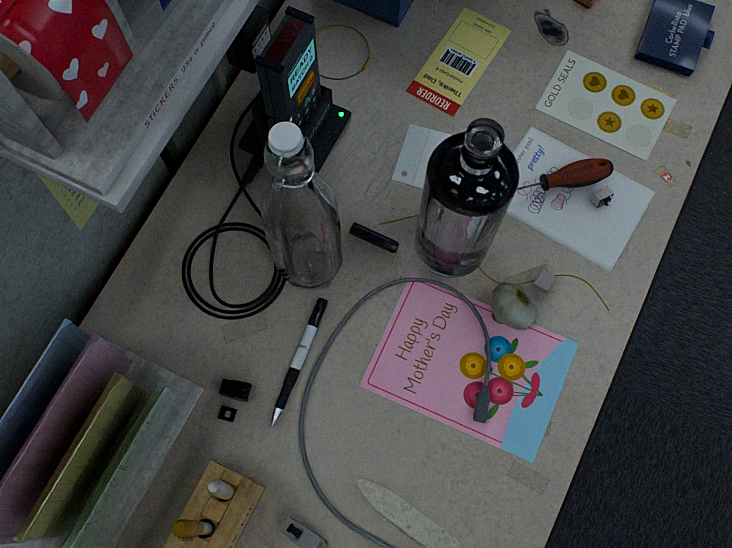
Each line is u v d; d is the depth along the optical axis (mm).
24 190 641
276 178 567
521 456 743
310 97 781
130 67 530
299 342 779
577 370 771
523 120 857
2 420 578
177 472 739
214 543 670
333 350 777
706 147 849
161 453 737
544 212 823
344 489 735
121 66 491
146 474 731
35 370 594
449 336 780
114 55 478
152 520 726
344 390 764
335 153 844
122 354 725
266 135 795
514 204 826
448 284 798
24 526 609
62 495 662
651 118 856
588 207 825
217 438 749
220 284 798
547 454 745
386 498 728
